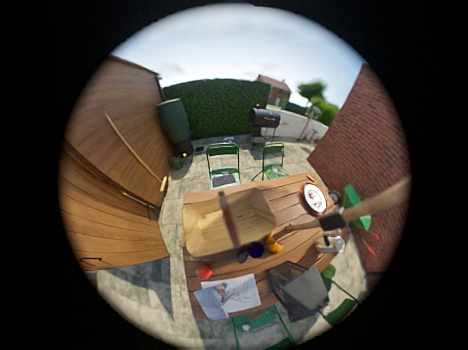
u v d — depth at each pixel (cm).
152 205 100.3
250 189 49.9
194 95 141.5
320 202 50.9
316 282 10.9
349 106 55.7
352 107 51.2
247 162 185.6
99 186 27.5
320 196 55.5
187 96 138.4
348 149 88.1
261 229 40.0
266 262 33.5
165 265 64.4
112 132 34.2
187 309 32.4
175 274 60.2
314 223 25.1
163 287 44.4
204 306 16.5
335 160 122.7
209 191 59.0
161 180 127.1
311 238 38.2
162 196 123.2
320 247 27.0
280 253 35.4
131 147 62.9
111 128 31.9
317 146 163.1
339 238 23.3
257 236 34.6
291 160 201.4
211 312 14.4
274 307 24.4
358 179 76.0
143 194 80.8
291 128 269.5
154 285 42.0
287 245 37.8
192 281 24.9
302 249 35.0
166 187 132.1
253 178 150.2
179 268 66.4
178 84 107.4
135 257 32.4
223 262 33.2
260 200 48.4
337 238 24.3
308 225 28.0
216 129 235.8
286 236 41.2
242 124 238.3
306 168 187.2
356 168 78.2
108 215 28.7
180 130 134.6
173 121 113.6
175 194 131.7
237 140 244.5
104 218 23.9
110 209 32.9
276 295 18.5
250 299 20.3
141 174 81.1
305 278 14.0
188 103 153.3
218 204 48.0
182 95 132.4
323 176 161.8
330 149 129.5
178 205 120.3
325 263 25.8
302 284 12.6
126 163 57.0
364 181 64.0
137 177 73.6
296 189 62.1
